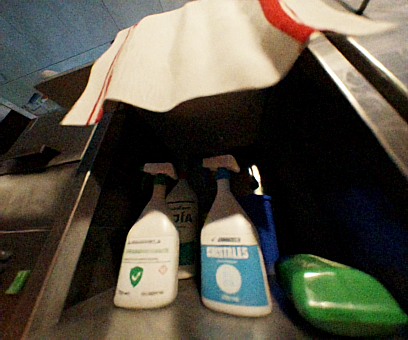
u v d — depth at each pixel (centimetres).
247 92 37.3
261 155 68.7
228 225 21.9
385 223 18.6
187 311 18.5
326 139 27.6
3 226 27.8
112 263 31.0
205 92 15.8
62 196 27.3
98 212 29.4
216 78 16.2
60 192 28.0
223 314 17.6
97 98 22.5
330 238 30.3
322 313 13.0
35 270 17.4
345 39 21.0
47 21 149.6
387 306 12.7
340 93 18.1
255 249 19.7
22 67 189.6
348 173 23.4
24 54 176.1
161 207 26.5
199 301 21.0
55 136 37.8
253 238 20.4
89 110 21.4
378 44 18.6
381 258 19.8
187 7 25.8
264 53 16.3
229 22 21.2
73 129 37.0
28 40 163.9
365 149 15.8
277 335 13.9
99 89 23.6
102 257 29.0
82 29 156.3
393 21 19.8
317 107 29.0
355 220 23.3
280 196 59.8
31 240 24.4
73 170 30.0
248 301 17.2
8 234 26.5
